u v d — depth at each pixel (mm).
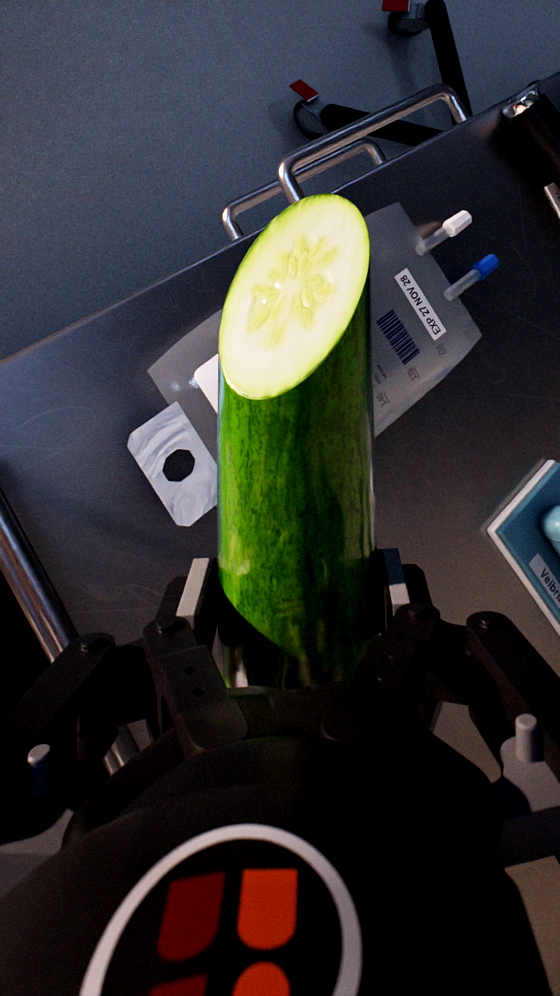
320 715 187
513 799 170
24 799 175
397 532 463
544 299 542
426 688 220
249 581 240
